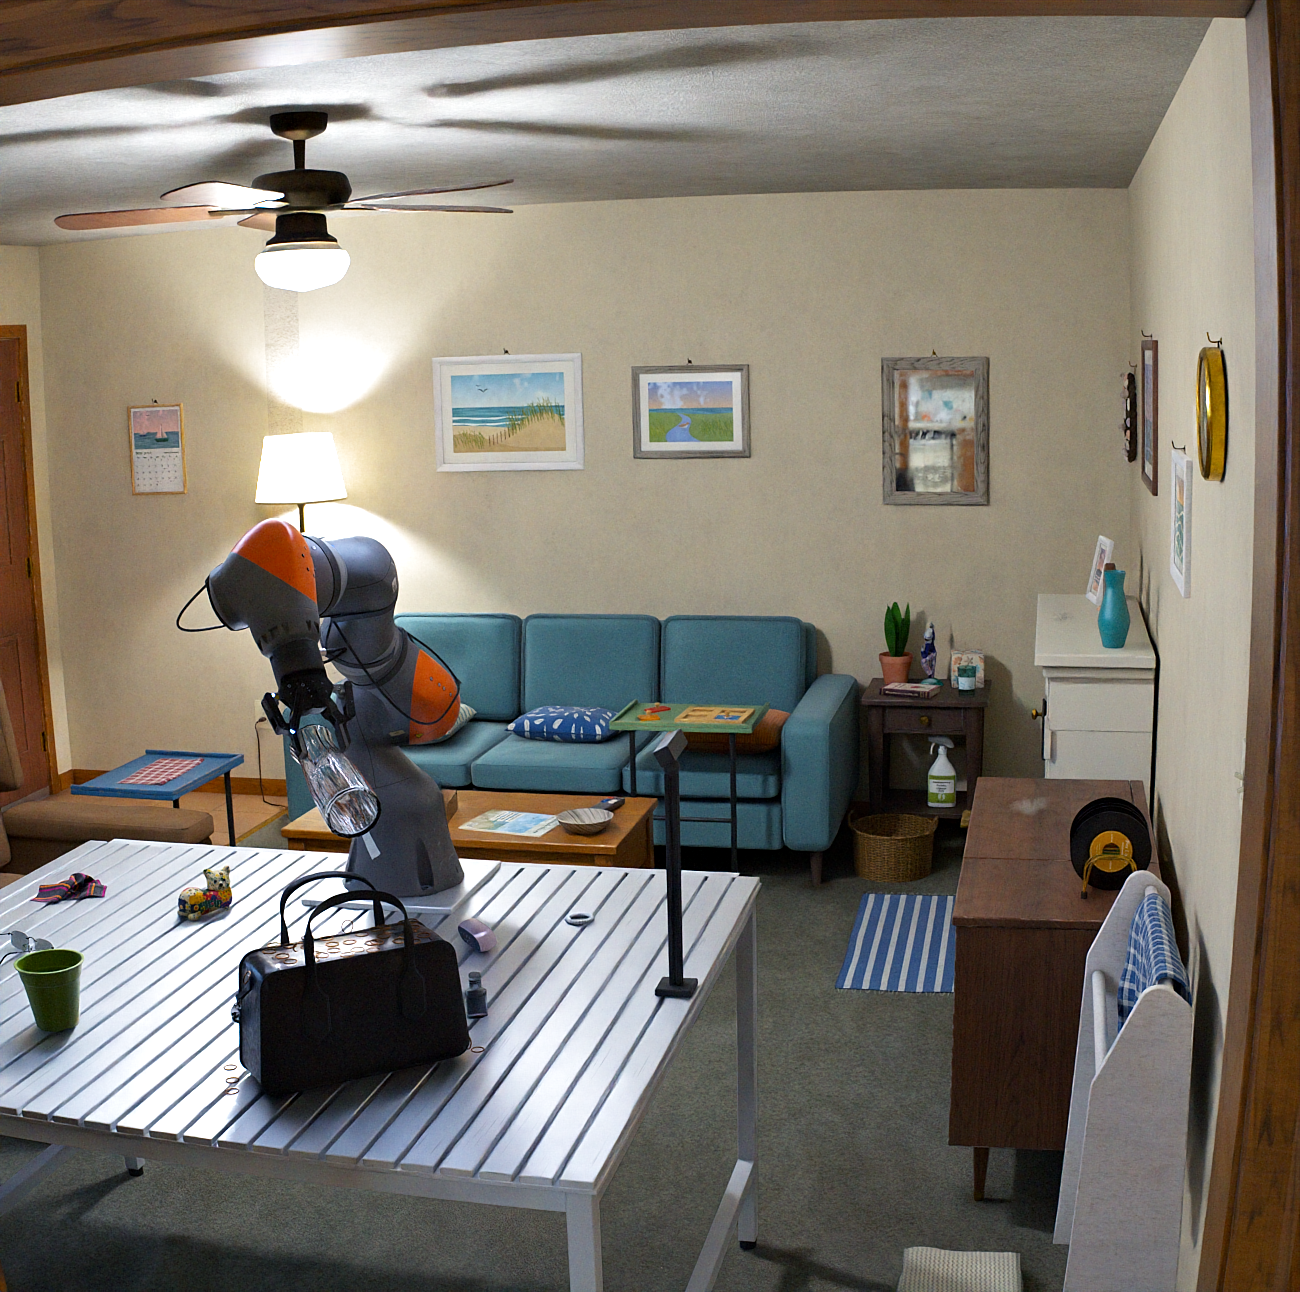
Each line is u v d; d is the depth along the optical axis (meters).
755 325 6.445
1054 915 3.415
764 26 2.949
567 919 3.100
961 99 3.861
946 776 6.264
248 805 7.134
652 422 6.600
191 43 1.117
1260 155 1.037
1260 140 1.032
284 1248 3.476
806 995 4.894
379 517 6.941
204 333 6.971
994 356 6.260
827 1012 4.760
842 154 5.035
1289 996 1.057
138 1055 2.504
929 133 4.515
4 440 6.912
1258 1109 1.077
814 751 5.751
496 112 3.966
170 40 1.115
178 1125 2.264
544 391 6.675
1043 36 3.011
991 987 3.455
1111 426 6.208
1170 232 4.017
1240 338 2.594
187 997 2.748
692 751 6.030
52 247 7.065
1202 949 3.065
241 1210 3.642
